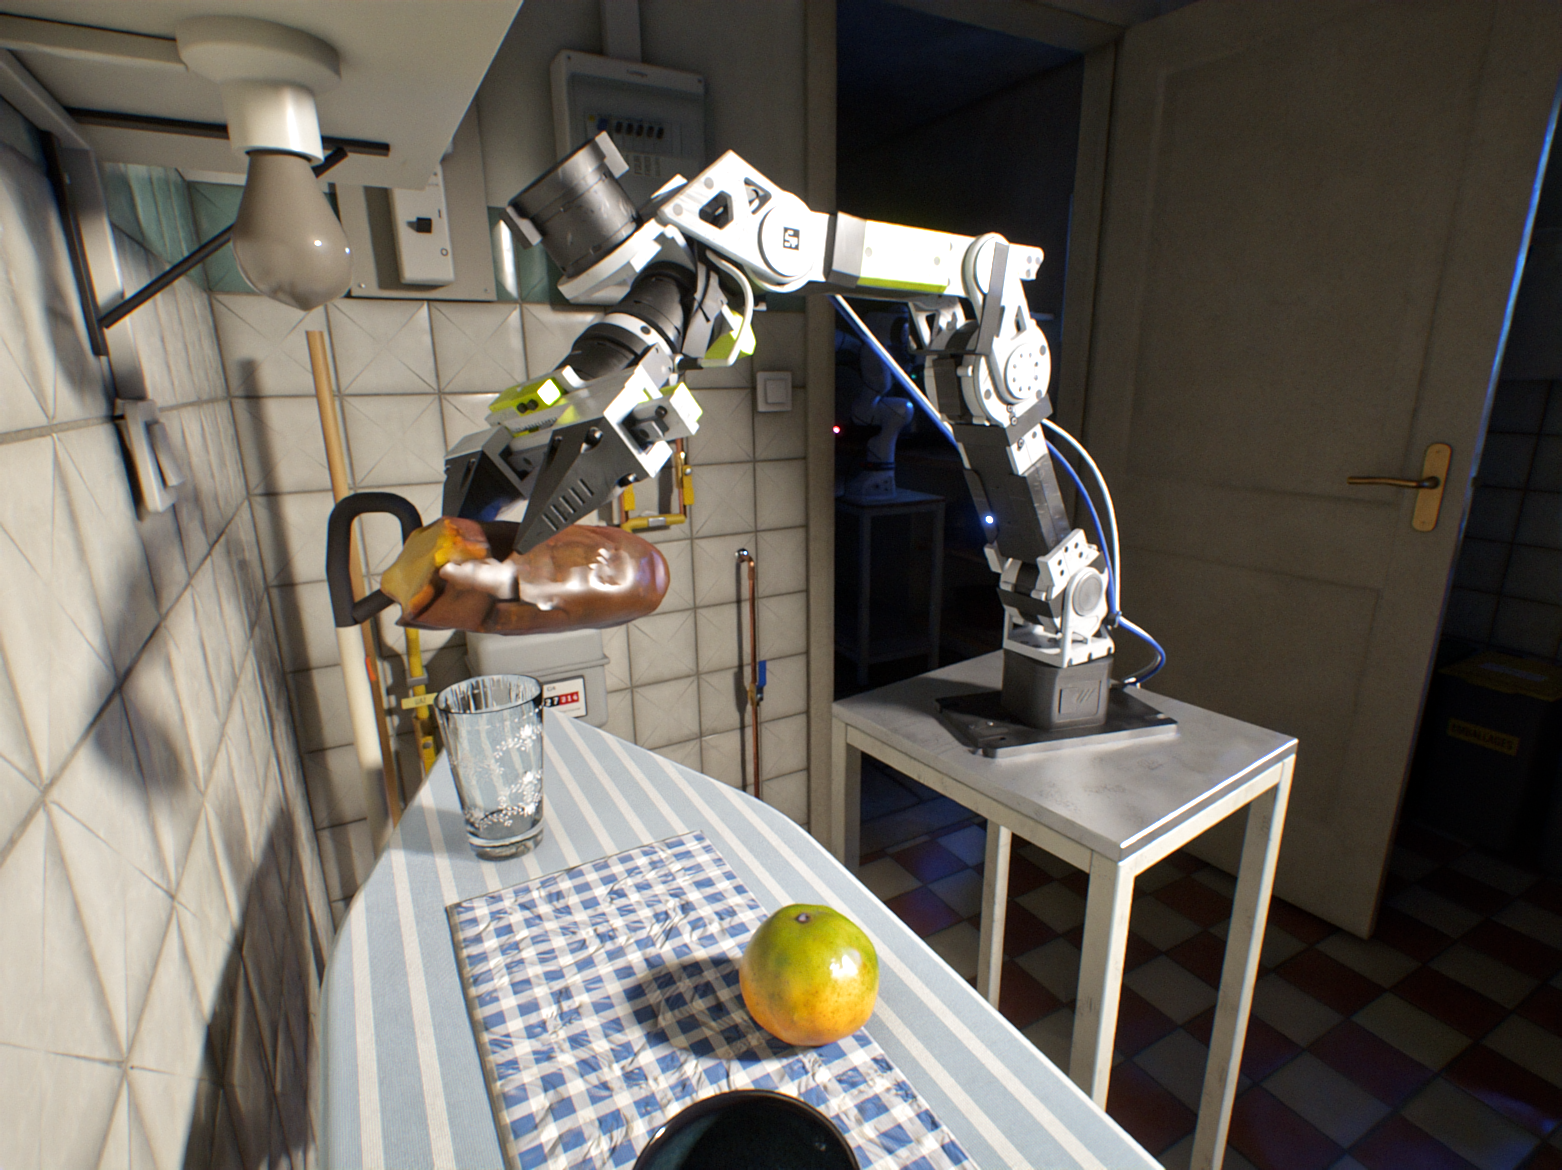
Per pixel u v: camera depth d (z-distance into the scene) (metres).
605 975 0.502
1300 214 1.655
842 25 2.923
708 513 1.671
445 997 0.488
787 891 0.585
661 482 1.604
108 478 0.527
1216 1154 0.907
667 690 1.722
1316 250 1.642
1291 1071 1.460
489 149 1.321
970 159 3.840
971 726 0.788
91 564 0.466
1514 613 2.274
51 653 0.385
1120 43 1.950
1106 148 2.014
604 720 1.482
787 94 1.545
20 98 0.444
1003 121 3.631
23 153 0.467
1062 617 0.748
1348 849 1.777
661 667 1.702
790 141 1.570
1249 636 1.884
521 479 0.463
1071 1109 0.410
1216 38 1.730
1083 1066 0.674
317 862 1.403
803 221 0.496
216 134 0.547
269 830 0.947
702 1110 0.314
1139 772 0.716
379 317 1.301
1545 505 2.181
